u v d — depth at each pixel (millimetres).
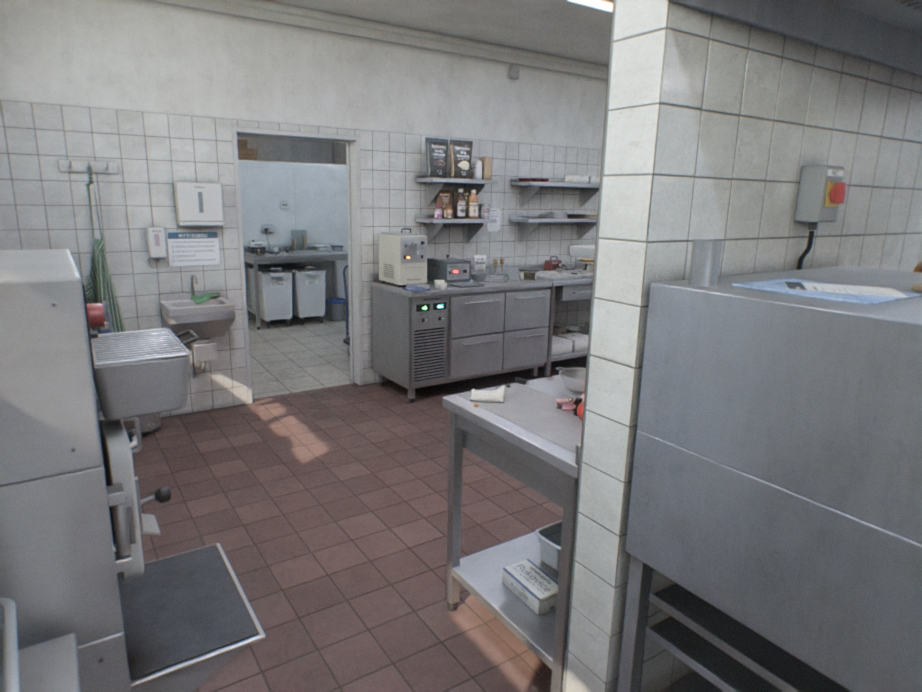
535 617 2076
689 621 1467
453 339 4821
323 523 3026
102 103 3831
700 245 1332
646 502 1474
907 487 1004
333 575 2613
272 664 2111
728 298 1235
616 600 1611
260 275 7239
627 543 1541
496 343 5071
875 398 1029
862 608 1084
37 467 964
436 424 4379
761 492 1221
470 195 5193
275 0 4204
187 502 3206
